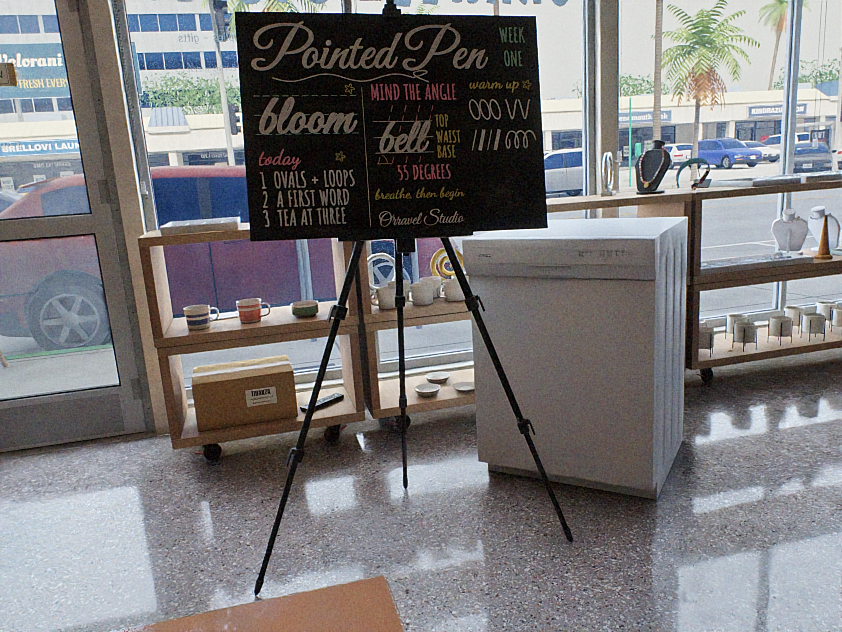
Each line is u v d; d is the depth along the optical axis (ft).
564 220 8.654
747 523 6.660
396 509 7.385
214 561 6.603
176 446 8.605
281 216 5.643
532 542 6.573
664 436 7.432
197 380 8.811
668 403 7.539
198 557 6.692
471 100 5.916
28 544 7.153
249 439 9.650
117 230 9.463
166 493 8.128
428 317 9.122
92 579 6.433
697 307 10.181
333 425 9.381
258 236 5.612
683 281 8.029
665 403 7.363
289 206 5.653
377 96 5.766
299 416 9.126
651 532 6.612
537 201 6.047
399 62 5.795
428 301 9.199
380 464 8.545
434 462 8.501
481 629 5.389
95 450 9.615
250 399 8.890
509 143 5.987
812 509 6.837
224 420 8.846
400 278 6.600
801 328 11.231
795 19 11.618
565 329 7.031
